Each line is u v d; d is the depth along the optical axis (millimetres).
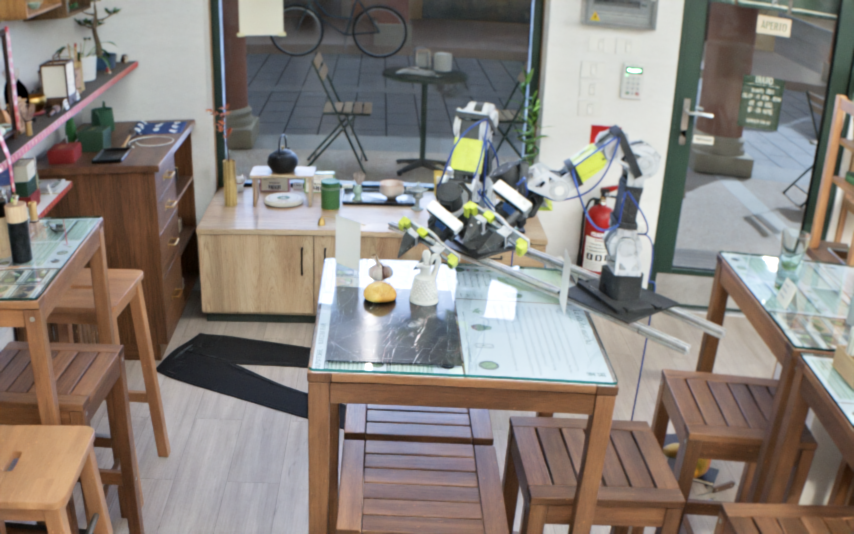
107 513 2518
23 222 2385
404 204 4502
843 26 3771
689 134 4218
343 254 2338
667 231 4523
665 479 2150
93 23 3998
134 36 4204
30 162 3403
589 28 3962
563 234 4573
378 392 1925
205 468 3583
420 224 4291
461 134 2171
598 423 1908
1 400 2513
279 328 4555
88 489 2437
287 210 4474
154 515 3351
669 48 3959
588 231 4414
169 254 4158
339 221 2300
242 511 3358
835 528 1984
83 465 2352
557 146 4316
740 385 2525
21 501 2120
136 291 3222
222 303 4513
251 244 4324
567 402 1891
